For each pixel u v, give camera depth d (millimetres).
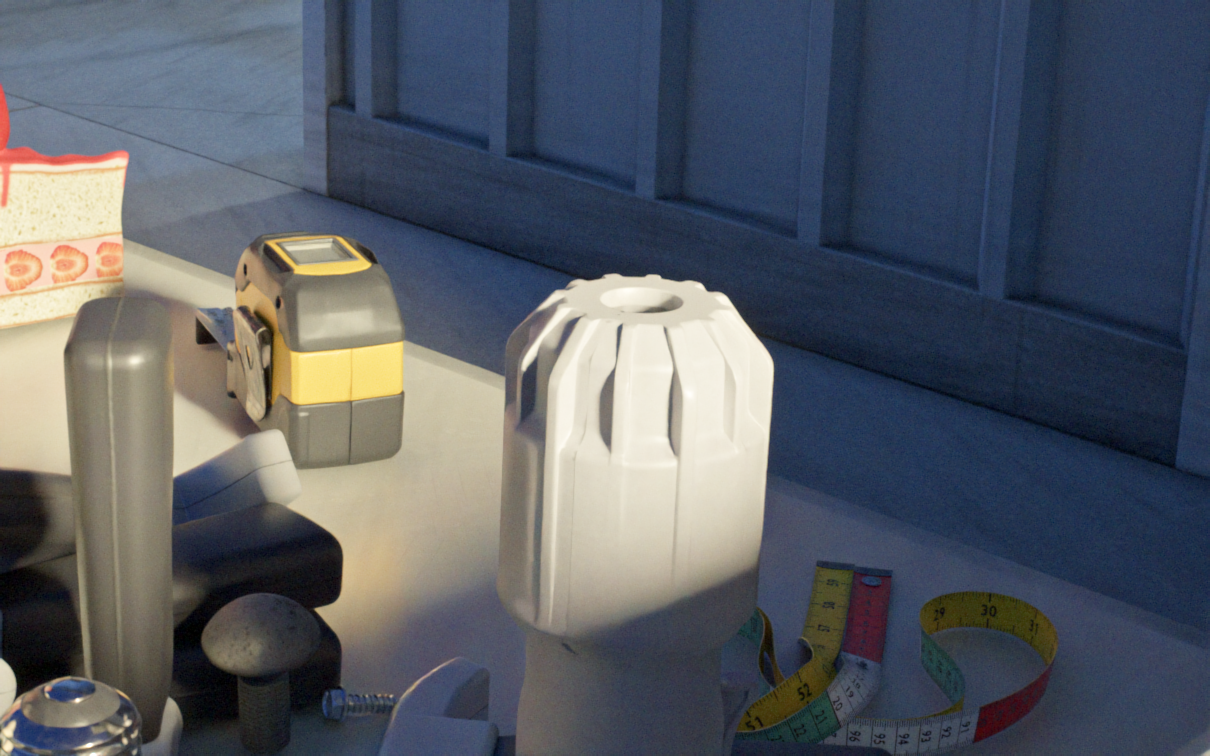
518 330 559
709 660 569
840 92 2808
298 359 873
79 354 584
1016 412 2728
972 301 2735
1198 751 246
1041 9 2607
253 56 4177
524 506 551
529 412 551
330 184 3418
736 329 551
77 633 676
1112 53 2581
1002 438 2670
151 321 601
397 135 3304
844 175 2841
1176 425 2596
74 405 588
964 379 2766
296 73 4078
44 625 670
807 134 2840
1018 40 2623
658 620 548
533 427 548
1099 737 729
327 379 879
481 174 3212
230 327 991
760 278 2933
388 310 884
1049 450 2642
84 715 476
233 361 936
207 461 761
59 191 1017
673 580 545
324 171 3414
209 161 3570
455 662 702
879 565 837
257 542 715
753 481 554
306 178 3443
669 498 539
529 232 3177
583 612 548
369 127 3338
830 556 842
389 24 3297
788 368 2850
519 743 581
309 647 672
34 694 482
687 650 554
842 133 2825
